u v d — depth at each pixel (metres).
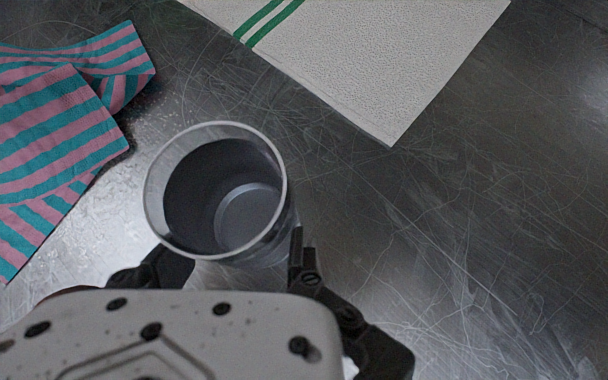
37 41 0.320
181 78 0.300
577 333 0.220
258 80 0.298
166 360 0.068
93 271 0.242
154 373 0.066
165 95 0.294
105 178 0.268
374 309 0.228
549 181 0.258
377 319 0.226
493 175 0.260
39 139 0.253
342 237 0.246
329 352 0.073
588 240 0.241
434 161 0.266
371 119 0.272
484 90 0.288
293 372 0.067
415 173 0.263
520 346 0.218
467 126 0.276
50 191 0.261
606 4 0.291
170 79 0.300
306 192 0.259
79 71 0.279
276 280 0.237
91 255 0.246
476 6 0.311
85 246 0.249
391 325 0.225
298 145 0.274
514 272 0.235
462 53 0.293
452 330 0.223
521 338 0.220
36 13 0.333
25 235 0.251
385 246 0.243
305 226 0.250
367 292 0.232
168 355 0.069
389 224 0.249
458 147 0.270
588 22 0.311
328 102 0.284
